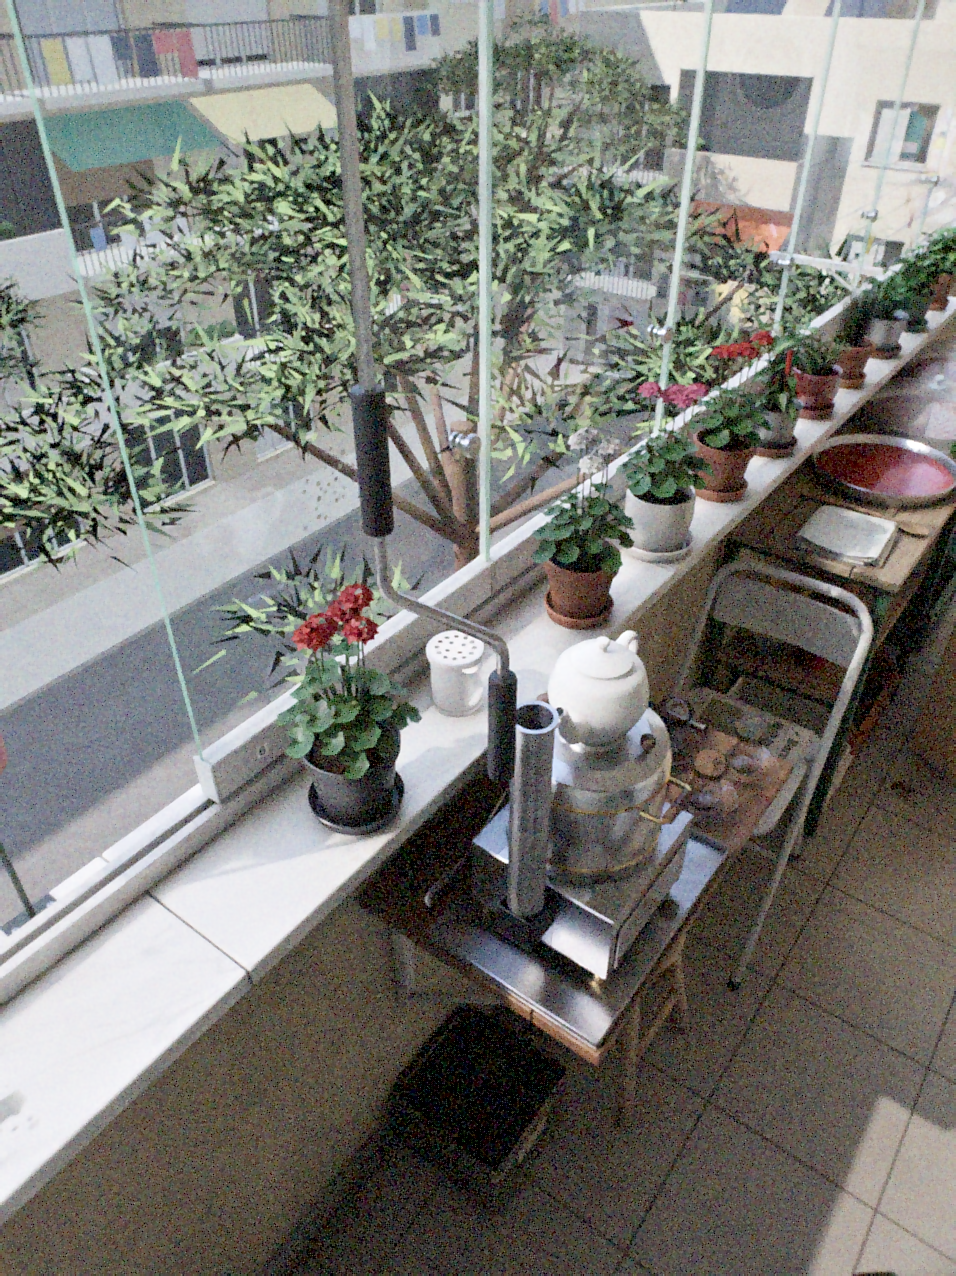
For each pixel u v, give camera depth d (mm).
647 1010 1985
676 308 1635
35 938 965
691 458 1532
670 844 1206
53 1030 906
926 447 2302
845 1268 1596
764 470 1885
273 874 1059
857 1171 1723
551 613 1442
